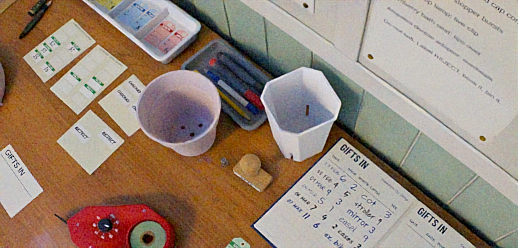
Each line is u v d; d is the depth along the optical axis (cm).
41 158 85.2
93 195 81.7
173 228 78.0
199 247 77.1
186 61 89.2
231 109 86.5
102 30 96.2
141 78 90.8
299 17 69.6
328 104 74.9
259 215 78.8
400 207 76.8
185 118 86.2
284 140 73.1
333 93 71.1
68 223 76.5
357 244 74.8
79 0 100.0
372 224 76.0
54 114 88.8
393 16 53.3
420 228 75.2
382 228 75.6
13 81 92.5
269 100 75.1
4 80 92.2
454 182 70.9
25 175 83.8
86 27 96.8
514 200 61.2
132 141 85.5
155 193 81.3
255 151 83.4
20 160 85.1
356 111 78.1
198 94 80.5
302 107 82.9
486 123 54.8
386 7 53.0
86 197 81.6
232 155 83.4
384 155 82.7
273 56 86.0
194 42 93.5
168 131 84.3
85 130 86.7
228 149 83.9
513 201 61.5
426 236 74.6
